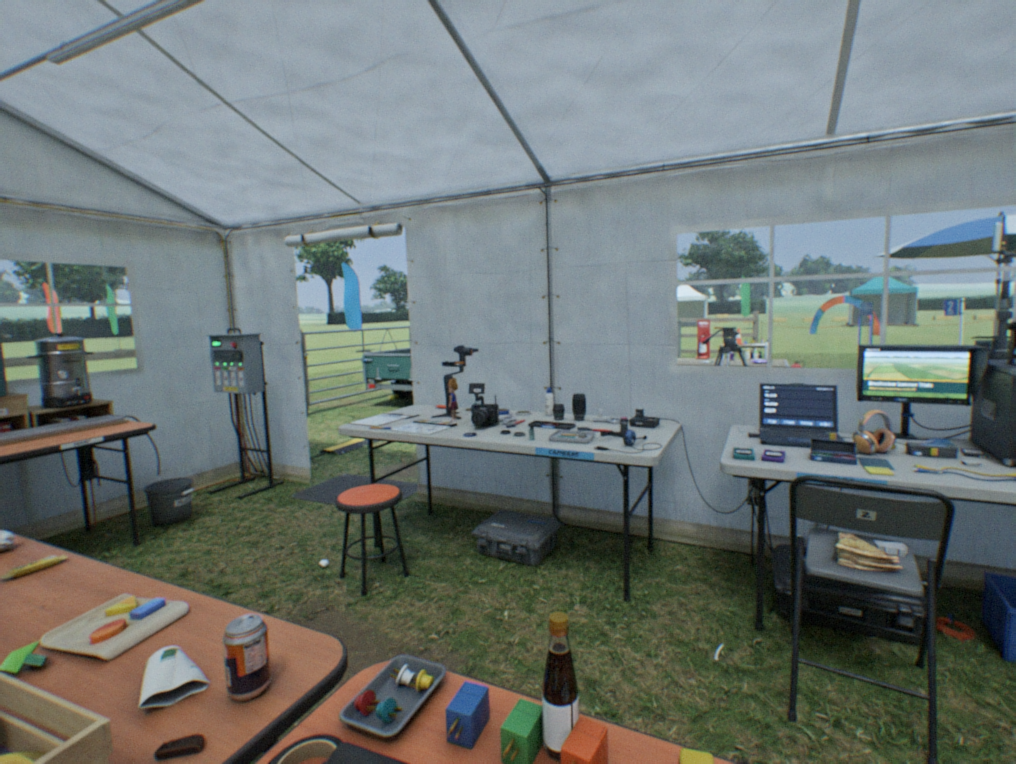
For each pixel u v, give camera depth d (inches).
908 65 82.01
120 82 111.01
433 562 112.30
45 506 131.80
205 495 158.68
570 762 26.62
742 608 92.01
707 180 108.53
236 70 102.76
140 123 124.48
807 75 86.27
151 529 134.77
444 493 146.75
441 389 143.41
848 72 84.73
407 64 96.09
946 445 82.05
